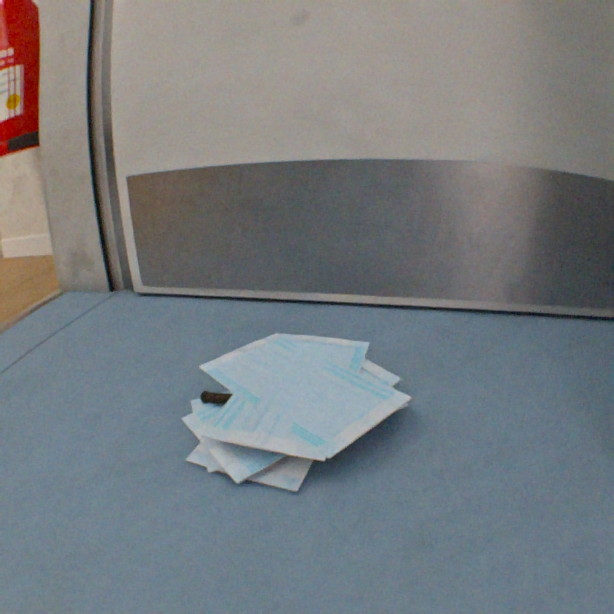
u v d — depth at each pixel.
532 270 0.516
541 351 0.457
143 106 0.562
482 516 0.257
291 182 0.556
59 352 0.515
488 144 0.473
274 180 0.560
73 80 0.580
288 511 0.281
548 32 0.381
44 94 0.602
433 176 0.507
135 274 0.679
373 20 0.445
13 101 0.752
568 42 0.377
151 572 0.225
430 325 0.540
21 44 0.705
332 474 0.313
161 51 0.520
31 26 0.707
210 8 0.479
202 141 0.564
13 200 1.051
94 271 0.717
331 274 0.592
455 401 0.387
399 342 0.503
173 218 0.620
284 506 0.285
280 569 0.234
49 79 0.588
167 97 0.548
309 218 0.569
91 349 0.521
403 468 0.313
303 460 0.323
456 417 0.365
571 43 0.376
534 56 0.405
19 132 0.795
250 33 0.486
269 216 0.582
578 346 0.457
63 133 0.625
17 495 0.268
